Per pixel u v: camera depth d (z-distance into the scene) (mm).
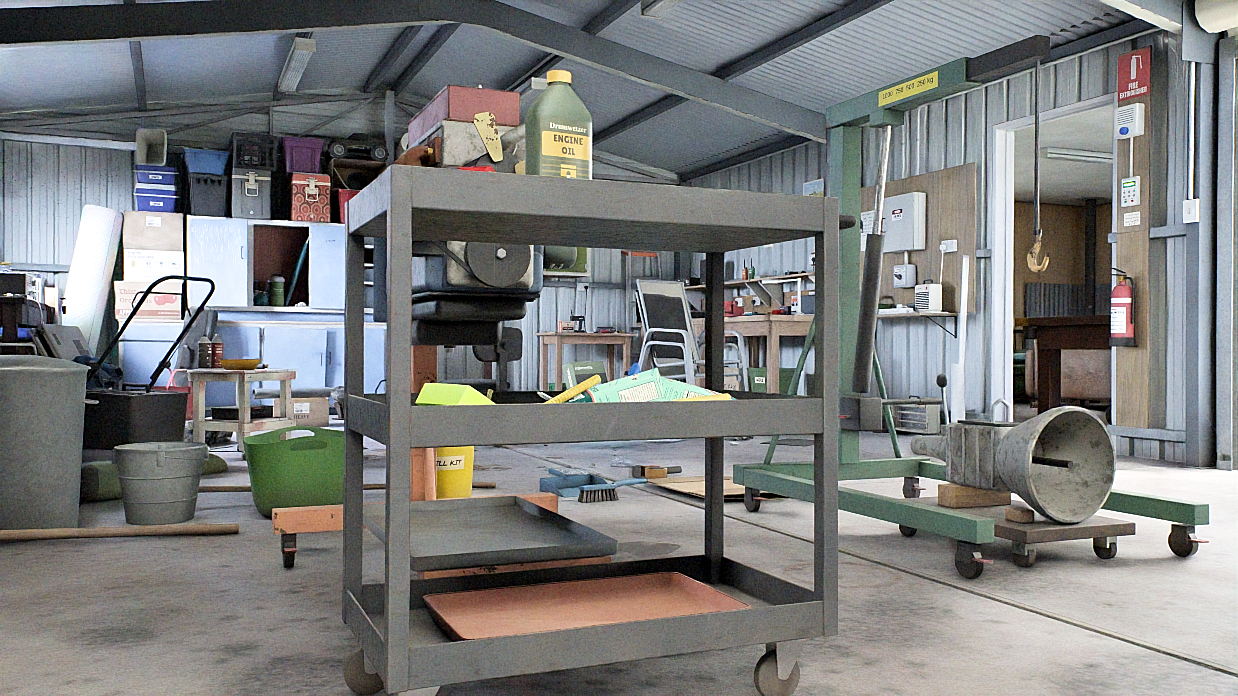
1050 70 6352
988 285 6808
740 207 1650
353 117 9473
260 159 9087
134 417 5007
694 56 7440
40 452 3172
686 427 1611
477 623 1748
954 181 6992
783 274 8957
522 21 6944
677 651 1604
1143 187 5650
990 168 6801
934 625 2221
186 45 7338
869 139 7977
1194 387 5237
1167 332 5602
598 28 7017
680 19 6856
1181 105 5542
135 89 8316
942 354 7216
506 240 1862
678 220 1606
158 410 5132
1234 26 5082
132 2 5977
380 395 1827
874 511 2998
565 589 1901
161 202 8434
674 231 1706
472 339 2540
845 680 1848
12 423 3121
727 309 8381
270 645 2054
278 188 9235
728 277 10007
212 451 5812
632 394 1696
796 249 8898
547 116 1616
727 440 6618
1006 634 2158
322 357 8795
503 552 2075
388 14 6587
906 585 2591
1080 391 10259
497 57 8249
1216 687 1843
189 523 3465
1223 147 5188
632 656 1573
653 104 8712
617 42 7440
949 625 2222
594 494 3956
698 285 9814
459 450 3771
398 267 1428
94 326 8150
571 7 6969
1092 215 12265
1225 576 2744
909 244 7243
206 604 2381
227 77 8390
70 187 8567
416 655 1441
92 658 1978
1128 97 5741
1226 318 5164
